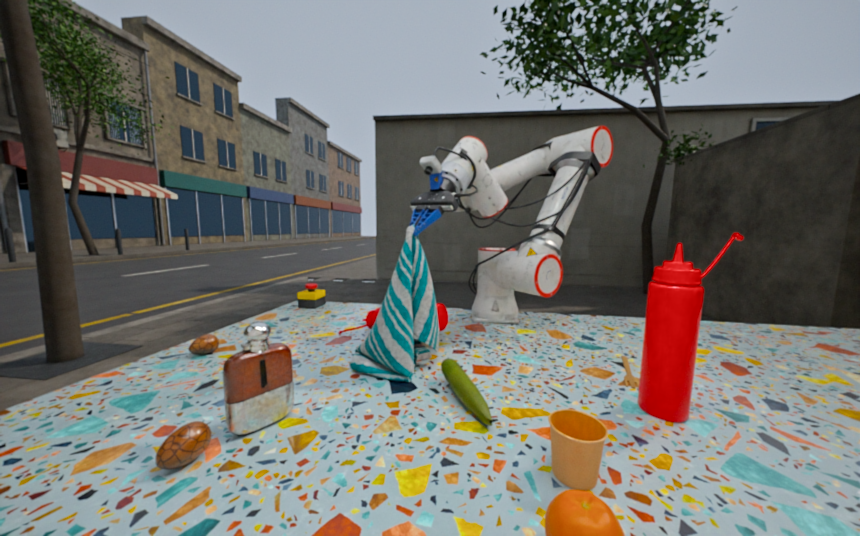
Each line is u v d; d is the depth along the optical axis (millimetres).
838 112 2414
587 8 4310
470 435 427
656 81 5066
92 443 402
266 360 427
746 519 307
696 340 448
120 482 342
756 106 4928
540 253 829
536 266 798
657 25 5002
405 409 486
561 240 866
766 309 2967
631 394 540
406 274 596
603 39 5593
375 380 578
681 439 424
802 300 2642
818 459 390
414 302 619
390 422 453
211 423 446
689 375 451
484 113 5443
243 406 410
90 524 294
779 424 460
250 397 415
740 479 357
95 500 319
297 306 1111
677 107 5065
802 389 564
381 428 440
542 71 5712
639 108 5135
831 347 775
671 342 450
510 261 874
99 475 351
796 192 2717
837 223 2400
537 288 804
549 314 1047
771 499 330
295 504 317
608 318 1007
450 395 529
